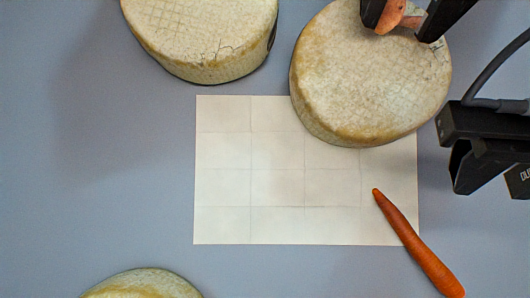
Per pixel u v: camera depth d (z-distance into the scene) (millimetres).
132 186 453
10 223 450
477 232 452
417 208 453
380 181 455
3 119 457
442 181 455
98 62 462
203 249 449
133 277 392
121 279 386
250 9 367
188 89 461
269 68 463
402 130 362
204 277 447
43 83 460
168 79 461
